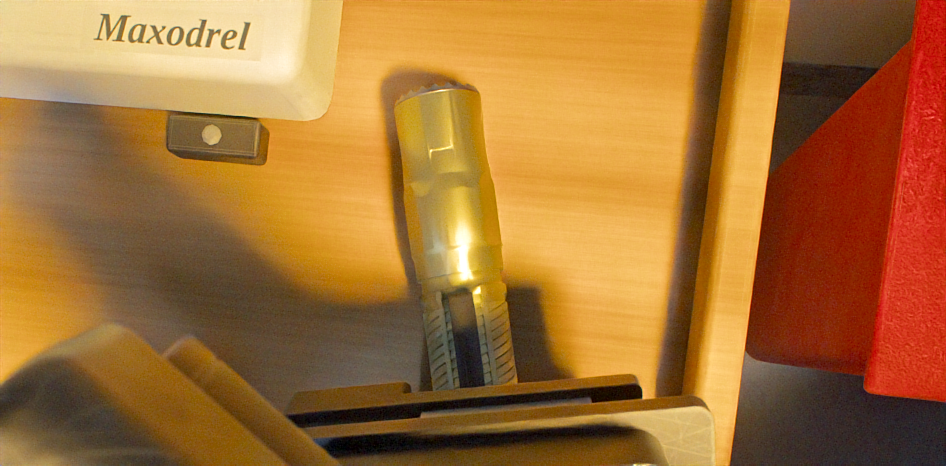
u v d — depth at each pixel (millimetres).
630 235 274
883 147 632
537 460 185
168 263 297
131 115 298
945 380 571
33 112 303
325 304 289
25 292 305
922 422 984
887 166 619
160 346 298
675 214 272
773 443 1008
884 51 855
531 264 279
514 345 280
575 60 275
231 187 293
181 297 296
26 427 80
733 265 248
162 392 98
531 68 278
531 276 279
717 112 269
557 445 191
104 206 300
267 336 292
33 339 305
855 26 806
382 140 285
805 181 827
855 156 691
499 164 280
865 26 803
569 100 276
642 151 273
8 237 305
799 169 853
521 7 278
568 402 209
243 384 126
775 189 941
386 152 285
